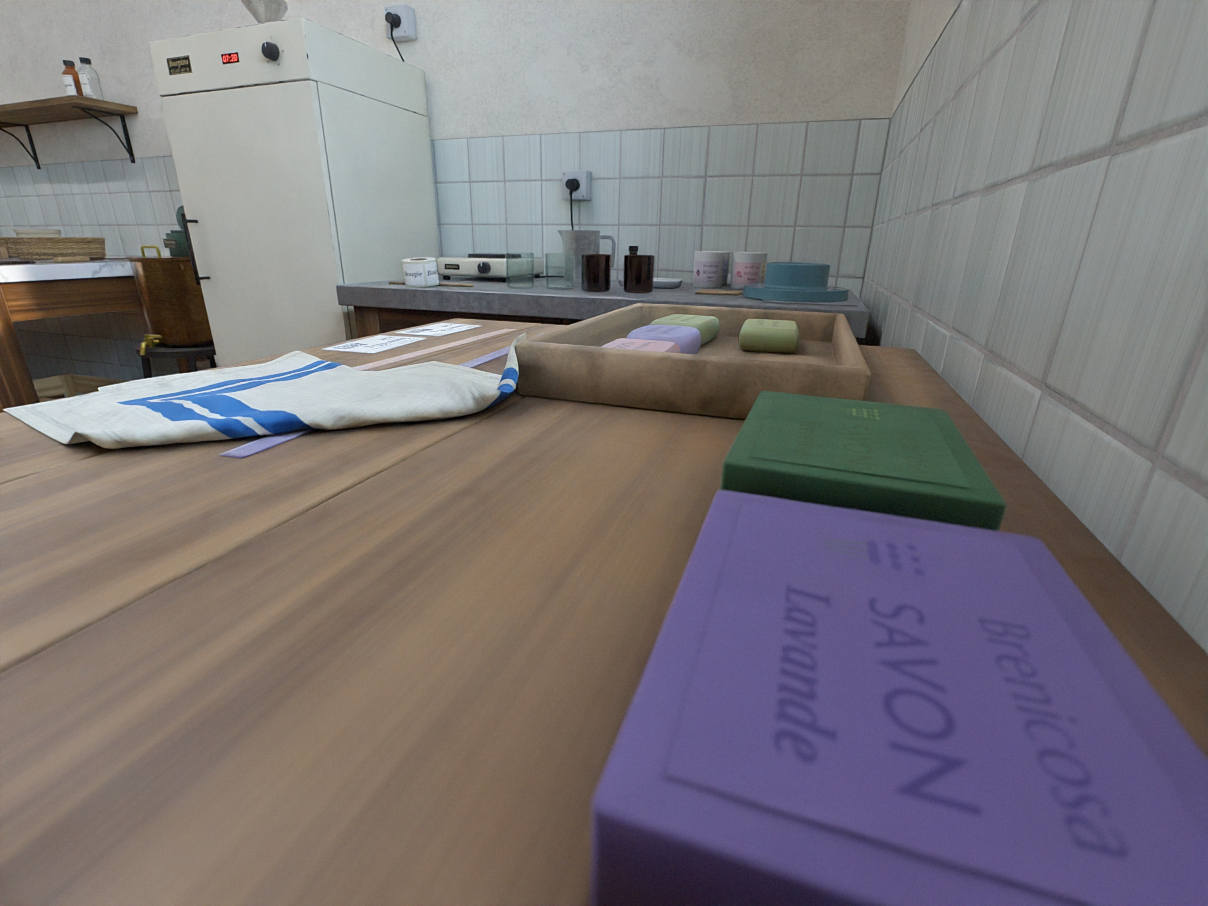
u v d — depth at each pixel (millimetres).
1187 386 213
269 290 1632
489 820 112
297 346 1667
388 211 1680
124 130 2250
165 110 1545
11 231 2710
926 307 694
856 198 1490
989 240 479
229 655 154
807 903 63
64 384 2526
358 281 1606
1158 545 215
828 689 88
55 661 151
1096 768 75
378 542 214
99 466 280
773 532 136
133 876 100
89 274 2019
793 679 90
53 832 107
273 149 1468
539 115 1693
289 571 194
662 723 82
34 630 163
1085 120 327
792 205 1546
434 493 256
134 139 2255
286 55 1367
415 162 1761
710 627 102
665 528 228
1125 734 80
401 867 103
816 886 62
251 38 1383
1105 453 260
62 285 1973
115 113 2201
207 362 2116
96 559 199
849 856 64
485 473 279
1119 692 89
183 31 2011
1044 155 382
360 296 1394
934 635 101
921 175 857
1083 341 295
